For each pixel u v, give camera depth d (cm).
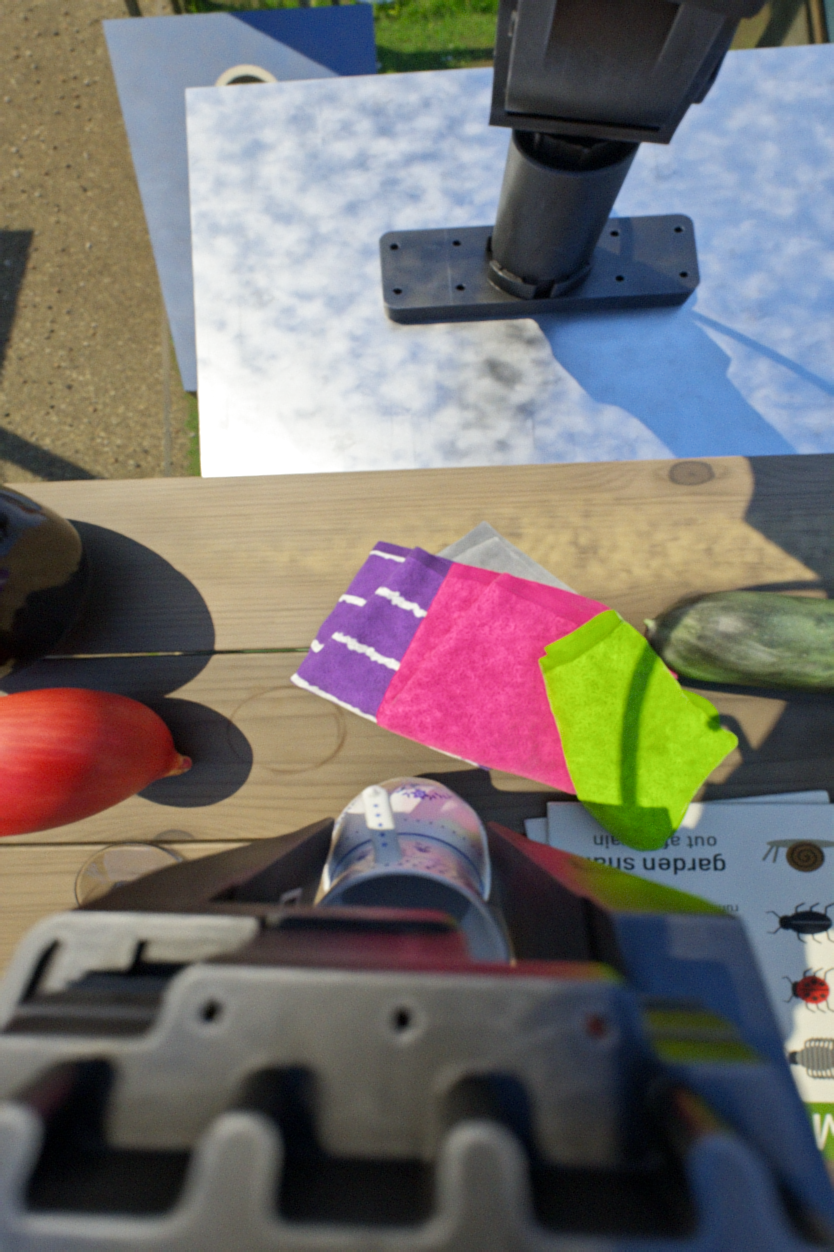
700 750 15.6
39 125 103.9
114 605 18.5
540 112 14.4
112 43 73.5
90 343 100.1
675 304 22.8
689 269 22.0
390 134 24.0
